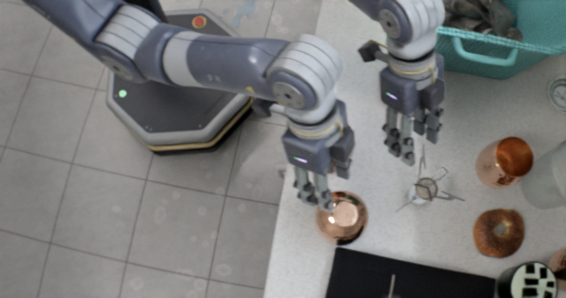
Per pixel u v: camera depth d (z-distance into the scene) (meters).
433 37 0.620
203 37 0.565
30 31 1.676
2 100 1.553
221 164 1.683
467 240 0.872
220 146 1.615
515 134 0.977
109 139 1.614
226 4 1.922
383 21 0.584
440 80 0.652
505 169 0.934
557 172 0.966
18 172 1.481
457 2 1.009
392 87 0.637
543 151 0.977
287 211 0.820
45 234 1.434
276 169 1.266
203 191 1.633
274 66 0.483
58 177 1.516
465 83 0.994
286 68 0.475
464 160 0.930
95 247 1.467
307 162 0.575
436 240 0.859
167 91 1.478
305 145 0.555
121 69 0.608
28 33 1.671
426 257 0.844
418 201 0.859
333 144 0.579
